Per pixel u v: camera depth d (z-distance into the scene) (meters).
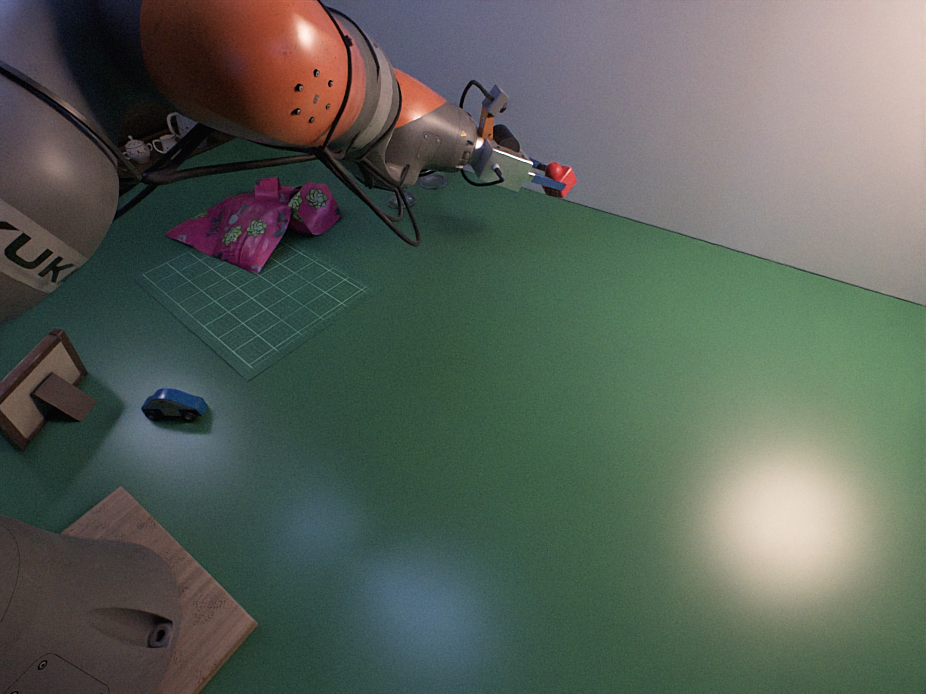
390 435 0.677
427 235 1.032
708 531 0.568
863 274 0.852
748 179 0.864
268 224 0.980
